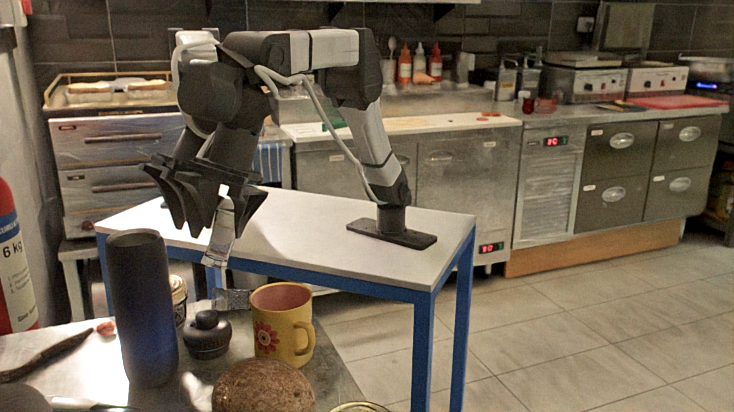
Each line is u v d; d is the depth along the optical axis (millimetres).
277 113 2556
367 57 956
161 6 2622
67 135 2015
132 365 762
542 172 2910
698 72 3606
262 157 2228
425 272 1080
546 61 3374
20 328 1046
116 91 2333
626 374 2300
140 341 750
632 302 2862
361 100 987
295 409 638
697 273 3189
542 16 3449
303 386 654
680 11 3866
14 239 1019
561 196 3011
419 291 1045
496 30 3352
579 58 3164
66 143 2021
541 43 3502
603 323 2667
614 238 3322
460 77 3116
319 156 2387
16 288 1029
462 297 1419
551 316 2719
